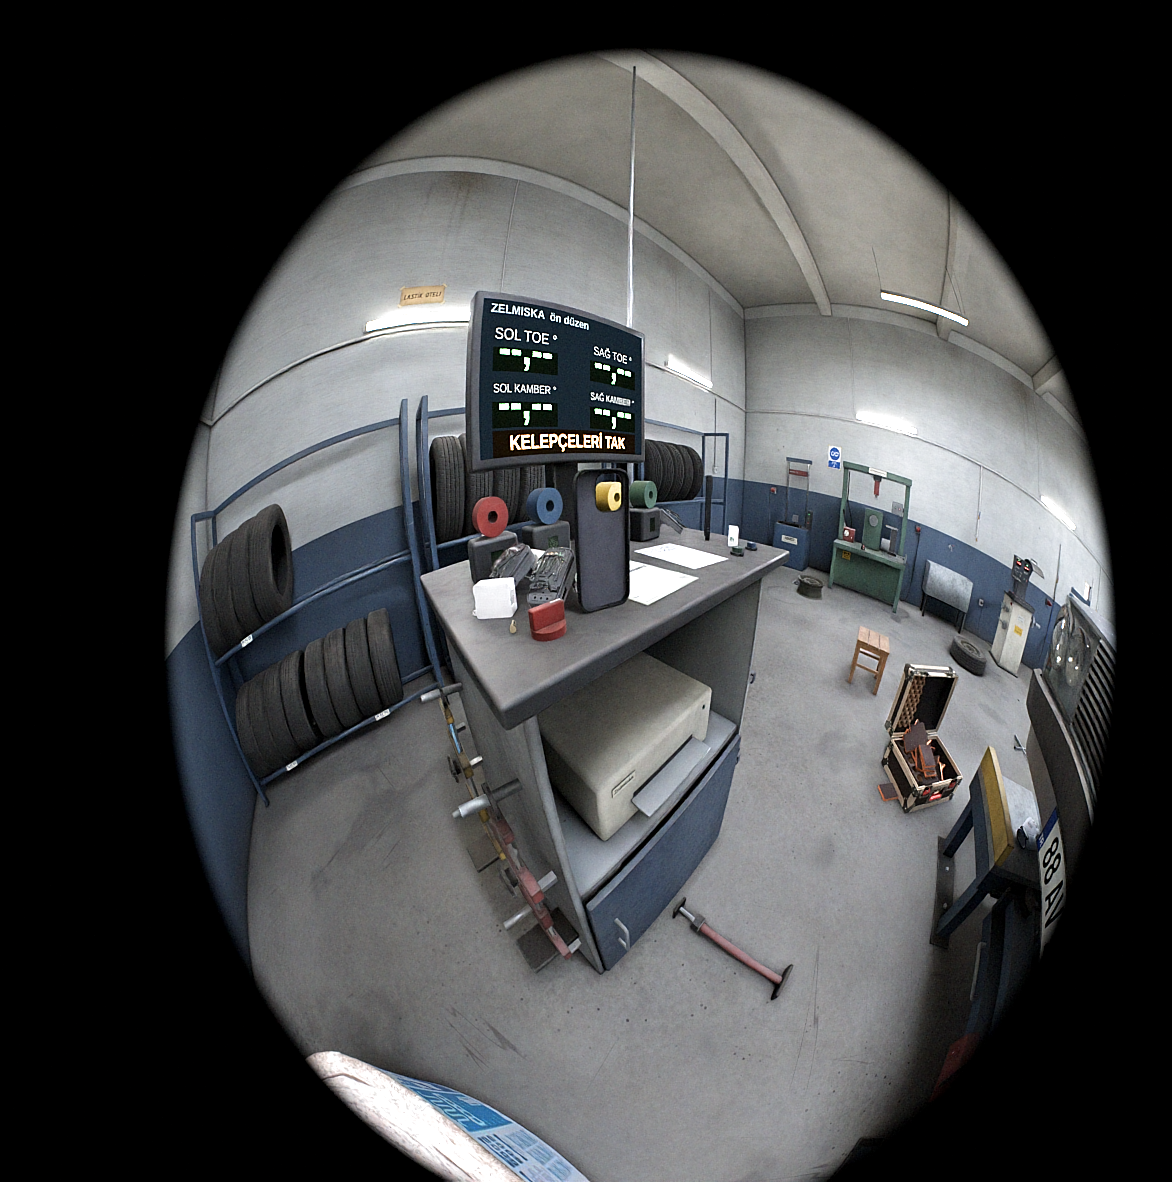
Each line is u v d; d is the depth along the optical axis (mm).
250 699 621
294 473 892
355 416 1184
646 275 2598
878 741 1540
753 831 1201
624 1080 428
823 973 626
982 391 1538
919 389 2581
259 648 859
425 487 1433
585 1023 587
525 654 303
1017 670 1737
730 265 2988
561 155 928
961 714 1552
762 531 5682
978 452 2066
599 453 738
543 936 606
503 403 512
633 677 896
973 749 1217
